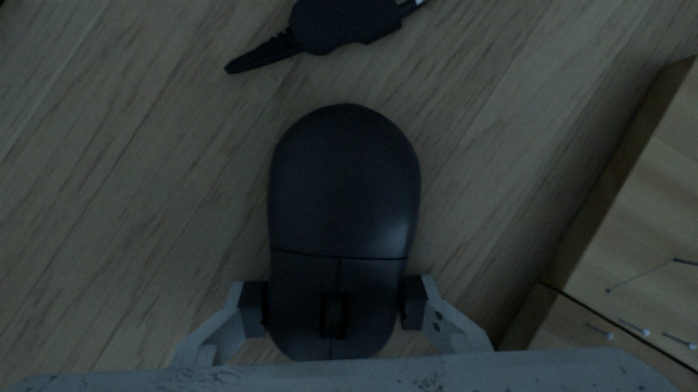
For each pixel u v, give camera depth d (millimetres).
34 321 161
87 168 161
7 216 160
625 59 169
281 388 100
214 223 163
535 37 168
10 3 158
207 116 162
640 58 170
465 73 167
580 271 151
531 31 168
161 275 162
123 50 161
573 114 169
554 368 106
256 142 163
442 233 167
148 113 161
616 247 152
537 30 168
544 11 168
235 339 139
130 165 161
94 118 160
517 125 168
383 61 165
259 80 163
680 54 170
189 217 163
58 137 160
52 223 160
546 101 168
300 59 164
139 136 161
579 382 103
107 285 162
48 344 161
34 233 160
